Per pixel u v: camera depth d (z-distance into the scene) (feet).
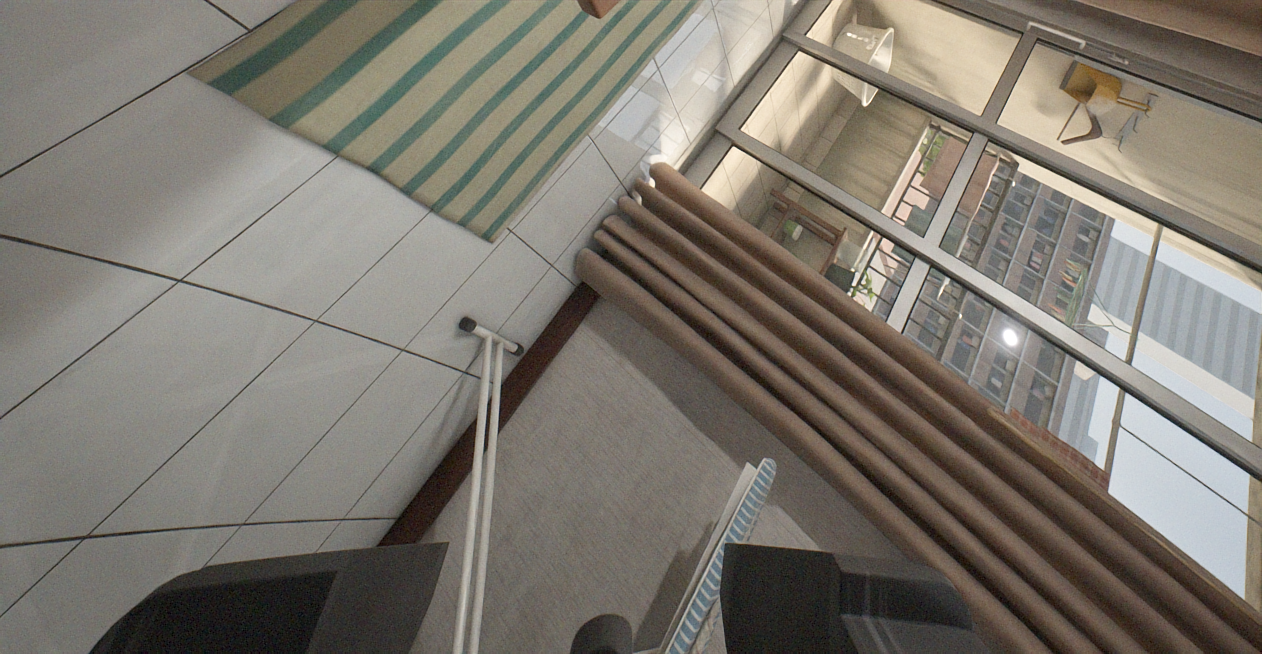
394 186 4.183
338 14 3.407
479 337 5.609
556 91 5.110
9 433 3.184
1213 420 5.724
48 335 3.106
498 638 5.215
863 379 5.277
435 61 4.022
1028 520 4.724
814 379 5.332
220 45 3.077
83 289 3.117
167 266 3.330
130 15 2.800
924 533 4.822
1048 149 7.221
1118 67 7.874
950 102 7.774
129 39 2.830
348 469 4.964
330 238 3.968
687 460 5.668
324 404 4.503
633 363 6.185
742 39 7.776
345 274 4.170
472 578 5.434
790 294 5.772
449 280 4.988
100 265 3.120
